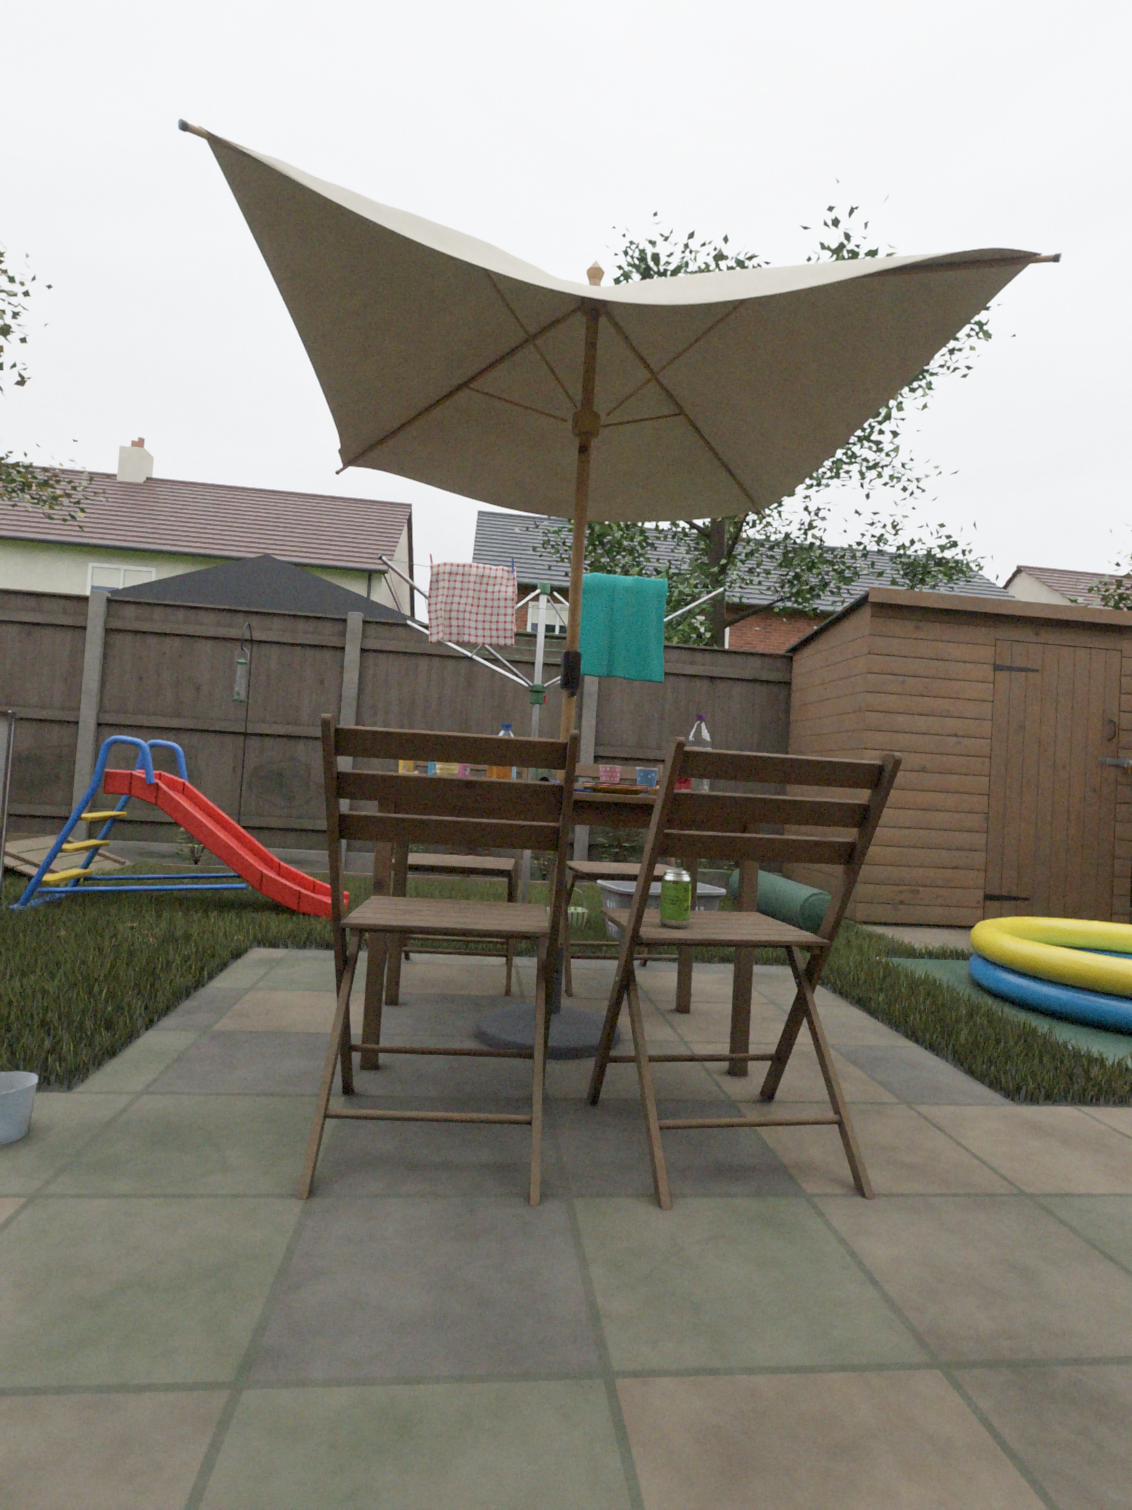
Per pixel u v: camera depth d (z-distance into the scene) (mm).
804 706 5900
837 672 5393
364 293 2018
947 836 5012
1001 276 1840
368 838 1602
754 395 2485
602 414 2845
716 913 2060
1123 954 3721
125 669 5677
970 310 1941
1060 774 5117
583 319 2574
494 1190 1493
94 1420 924
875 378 2196
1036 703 5109
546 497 3145
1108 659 5179
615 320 2576
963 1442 969
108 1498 828
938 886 5003
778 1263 1316
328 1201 1421
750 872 2189
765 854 1678
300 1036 2273
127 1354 1029
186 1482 852
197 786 5716
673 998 2932
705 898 3892
